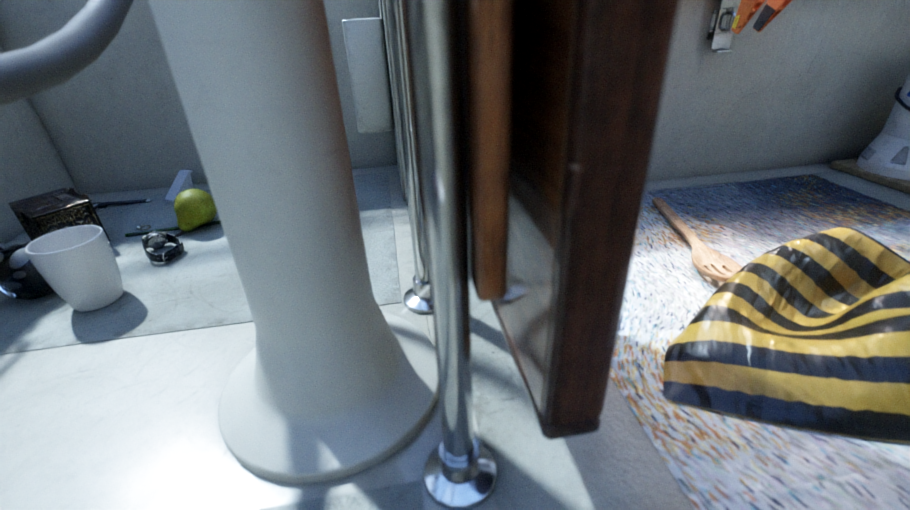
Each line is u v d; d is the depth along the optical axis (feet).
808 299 1.776
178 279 2.193
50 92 2.932
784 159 3.185
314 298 1.172
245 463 1.270
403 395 1.408
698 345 1.526
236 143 0.950
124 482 1.263
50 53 1.099
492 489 1.187
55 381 1.622
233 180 0.997
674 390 1.447
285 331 1.211
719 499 1.147
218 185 1.027
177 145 3.221
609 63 0.583
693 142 2.992
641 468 1.233
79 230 2.013
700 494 1.160
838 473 1.197
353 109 3.306
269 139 0.955
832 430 1.294
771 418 1.336
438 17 0.633
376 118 2.902
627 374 1.535
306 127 0.988
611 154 0.650
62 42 1.154
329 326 1.231
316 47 0.960
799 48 2.786
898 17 2.795
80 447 1.371
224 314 1.929
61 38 1.163
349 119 3.337
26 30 2.753
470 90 0.684
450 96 0.694
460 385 1.012
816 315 1.748
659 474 1.215
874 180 2.895
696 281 2.000
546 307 0.860
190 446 1.357
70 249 1.820
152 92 3.027
